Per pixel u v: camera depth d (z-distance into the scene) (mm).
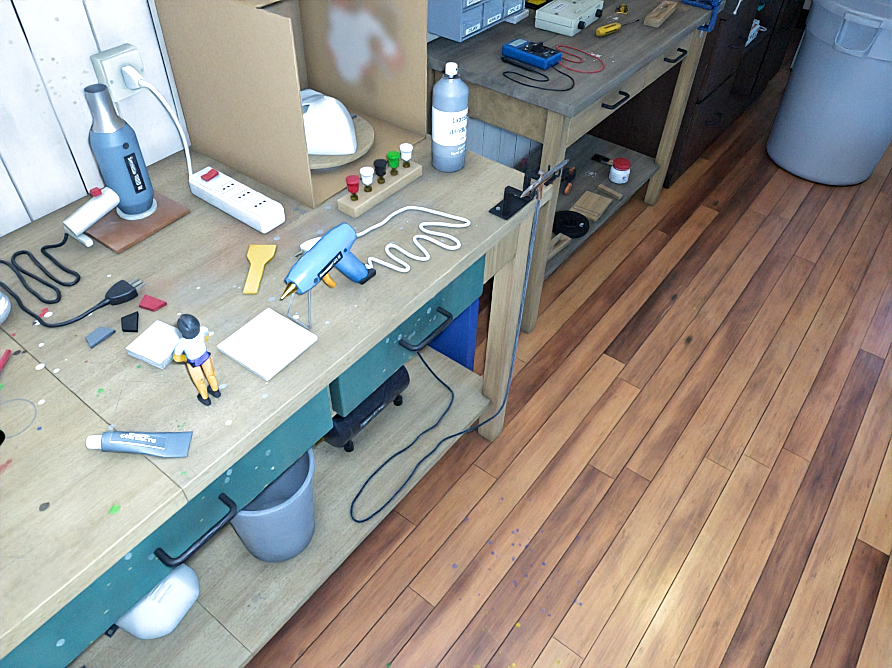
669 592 1524
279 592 1330
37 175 1119
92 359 920
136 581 806
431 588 1519
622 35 1866
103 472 792
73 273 1041
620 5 2030
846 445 1833
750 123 3176
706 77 2369
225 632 1271
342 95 1452
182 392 882
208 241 1115
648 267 2368
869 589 1537
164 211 1159
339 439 1507
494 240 1163
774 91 3439
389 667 1394
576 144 2621
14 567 704
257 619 1291
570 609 1491
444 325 1102
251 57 1054
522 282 1447
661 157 2505
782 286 2314
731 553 1597
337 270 1069
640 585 1535
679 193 2716
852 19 2326
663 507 1683
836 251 2468
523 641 1439
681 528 1642
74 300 1004
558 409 1900
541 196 1154
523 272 1425
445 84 1175
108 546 725
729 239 2501
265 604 1312
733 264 2394
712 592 1526
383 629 1450
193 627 1276
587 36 1852
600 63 1722
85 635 773
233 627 1278
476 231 1153
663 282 2311
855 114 2556
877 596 1527
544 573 1551
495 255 1274
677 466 1772
